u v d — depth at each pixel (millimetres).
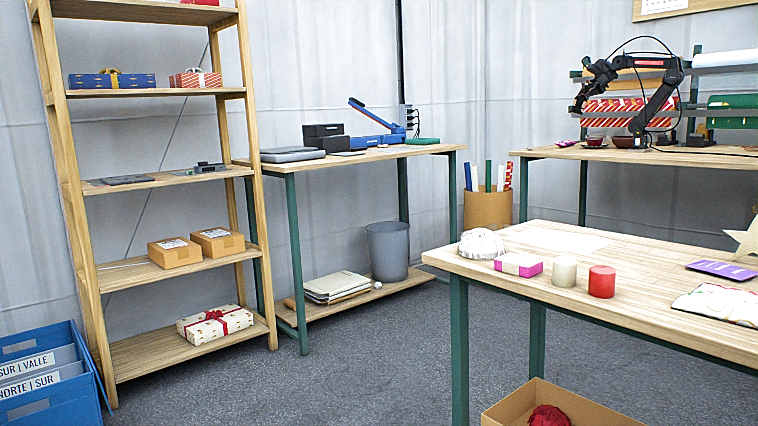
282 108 2736
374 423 1789
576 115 2881
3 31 1948
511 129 3649
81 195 1780
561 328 2453
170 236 2450
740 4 2440
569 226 1295
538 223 1341
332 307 2594
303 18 2738
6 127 1994
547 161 3451
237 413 1887
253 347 2408
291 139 2795
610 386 1947
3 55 1958
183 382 2123
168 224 2436
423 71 3341
